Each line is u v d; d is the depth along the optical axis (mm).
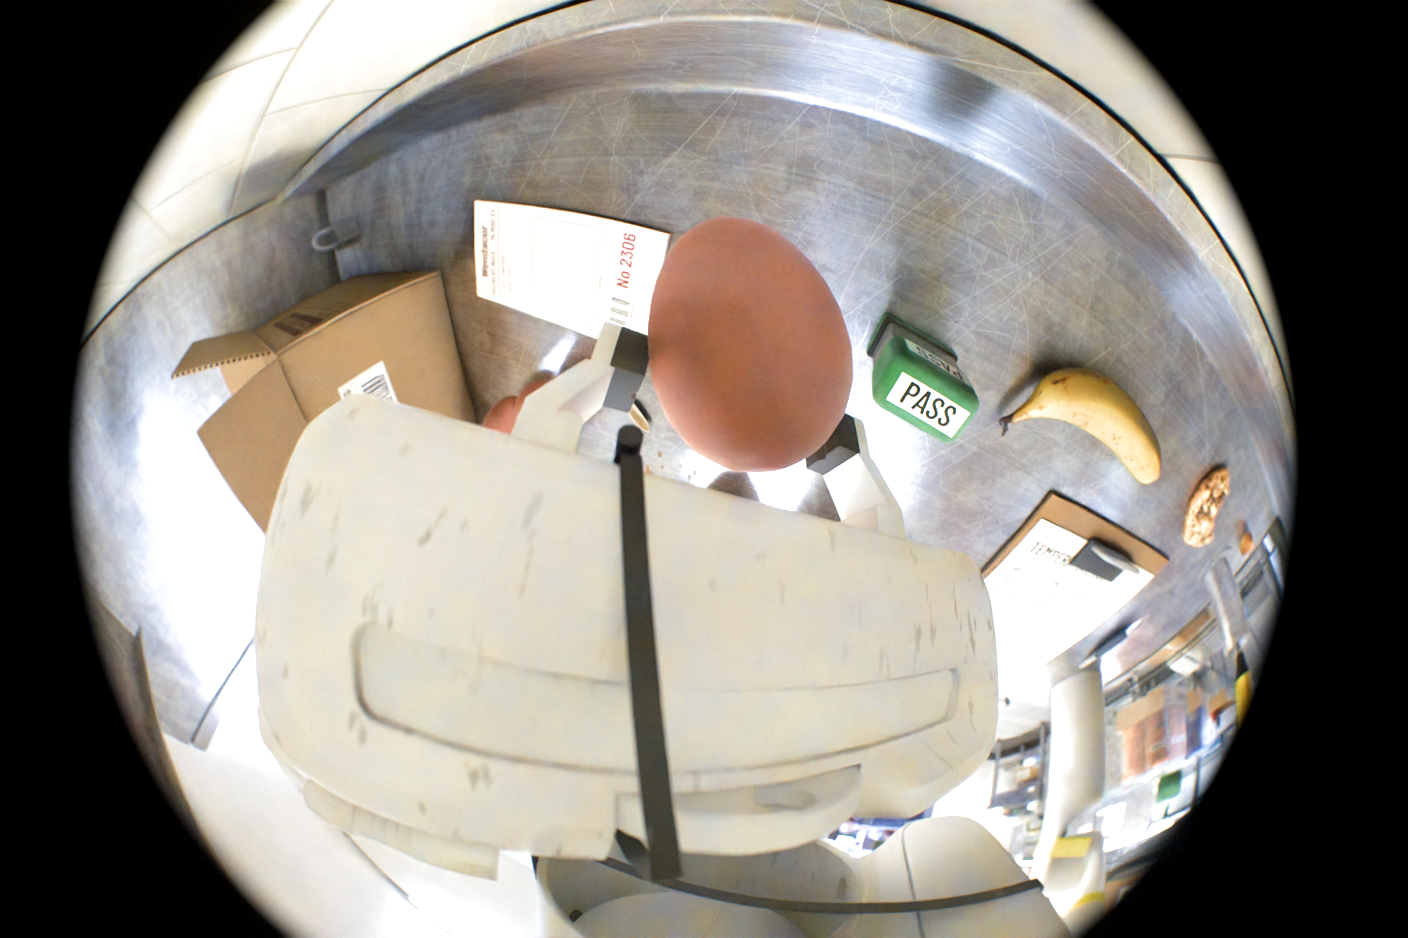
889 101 93
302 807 497
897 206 144
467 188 235
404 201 266
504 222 241
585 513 60
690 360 78
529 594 51
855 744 61
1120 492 145
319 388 224
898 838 54
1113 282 91
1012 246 122
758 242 67
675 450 325
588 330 277
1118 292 92
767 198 172
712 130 156
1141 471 108
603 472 65
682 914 50
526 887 1248
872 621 73
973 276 145
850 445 109
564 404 77
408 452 52
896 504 104
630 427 72
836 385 82
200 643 208
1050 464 174
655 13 61
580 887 54
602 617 54
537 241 242
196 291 153
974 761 56
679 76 125
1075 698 229
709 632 59
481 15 56
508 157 205
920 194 134
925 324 176
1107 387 108
